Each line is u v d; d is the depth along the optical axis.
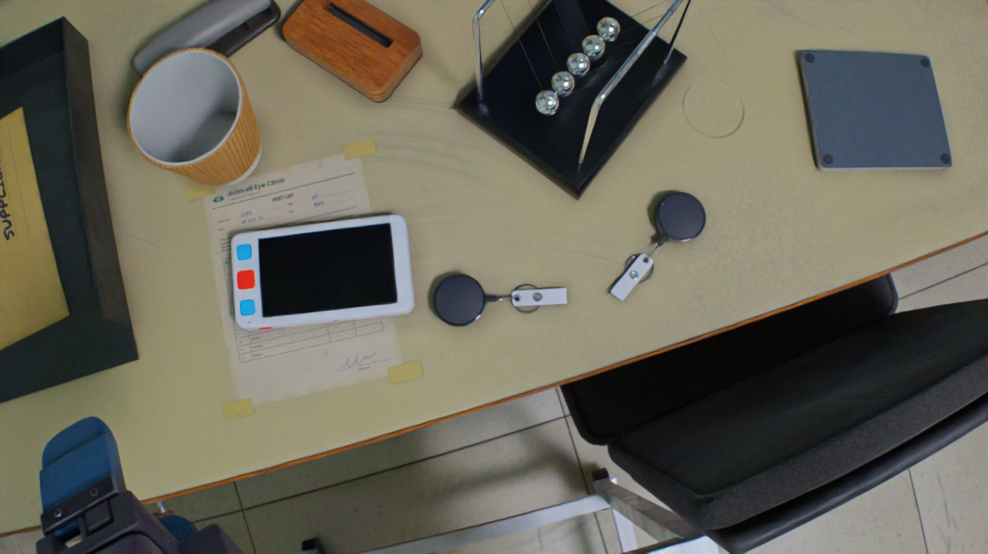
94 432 0.335
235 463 0.688
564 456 1.429
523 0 0.757
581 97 0.717
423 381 0.698
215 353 0.705
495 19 0.754
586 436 0.993
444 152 0.732
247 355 0.704
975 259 1.474
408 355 0.702
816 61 0.731
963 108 0.734
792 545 1.391
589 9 0.732
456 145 0.733
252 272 0.695
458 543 1.210
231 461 0.689
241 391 0.699
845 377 0.710
